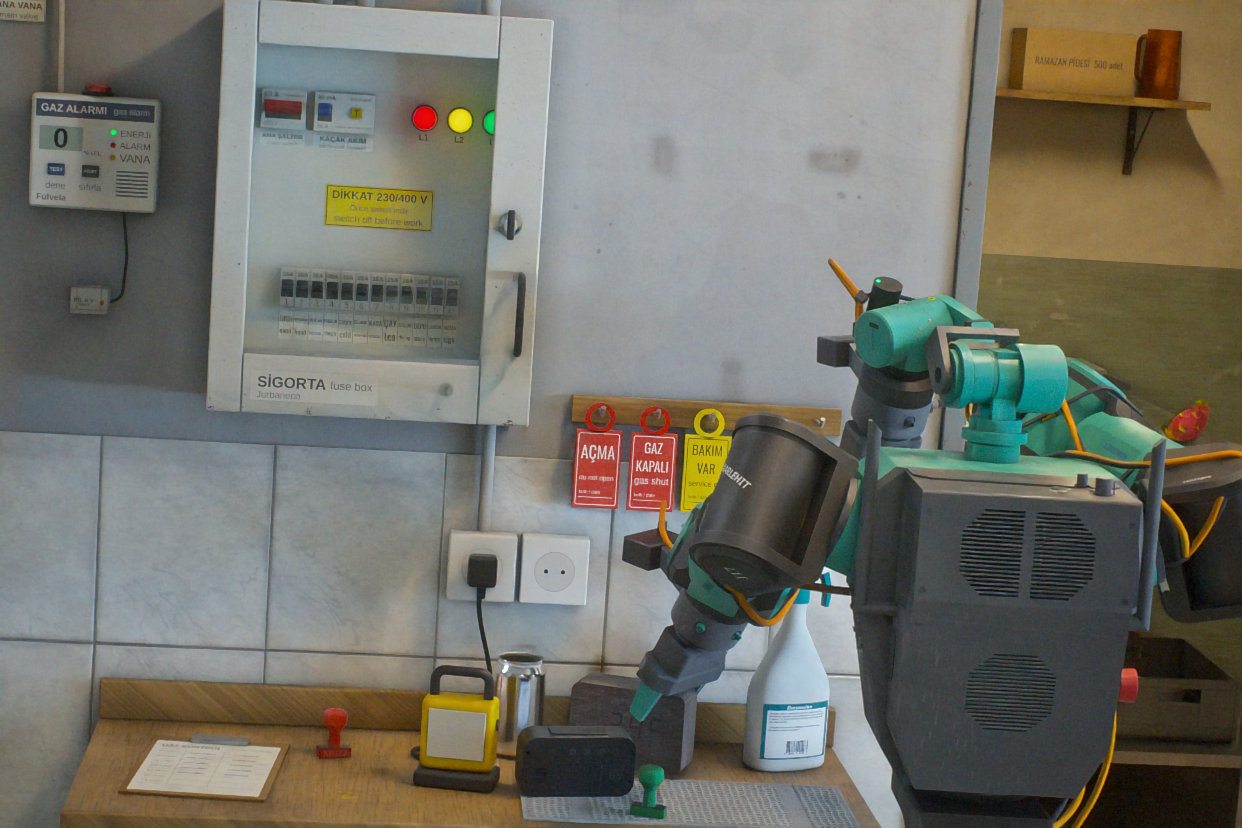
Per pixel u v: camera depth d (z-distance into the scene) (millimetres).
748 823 2869
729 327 3145
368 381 2978
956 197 3147
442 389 2986
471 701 2924
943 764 2310
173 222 3062
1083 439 2611
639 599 3185
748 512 2360
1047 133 7183
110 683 3121
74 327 3070
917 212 3145
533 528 3159
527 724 3059
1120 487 2355
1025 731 2299
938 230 3151
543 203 3100
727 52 3093
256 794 2849
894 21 3106
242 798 2834
